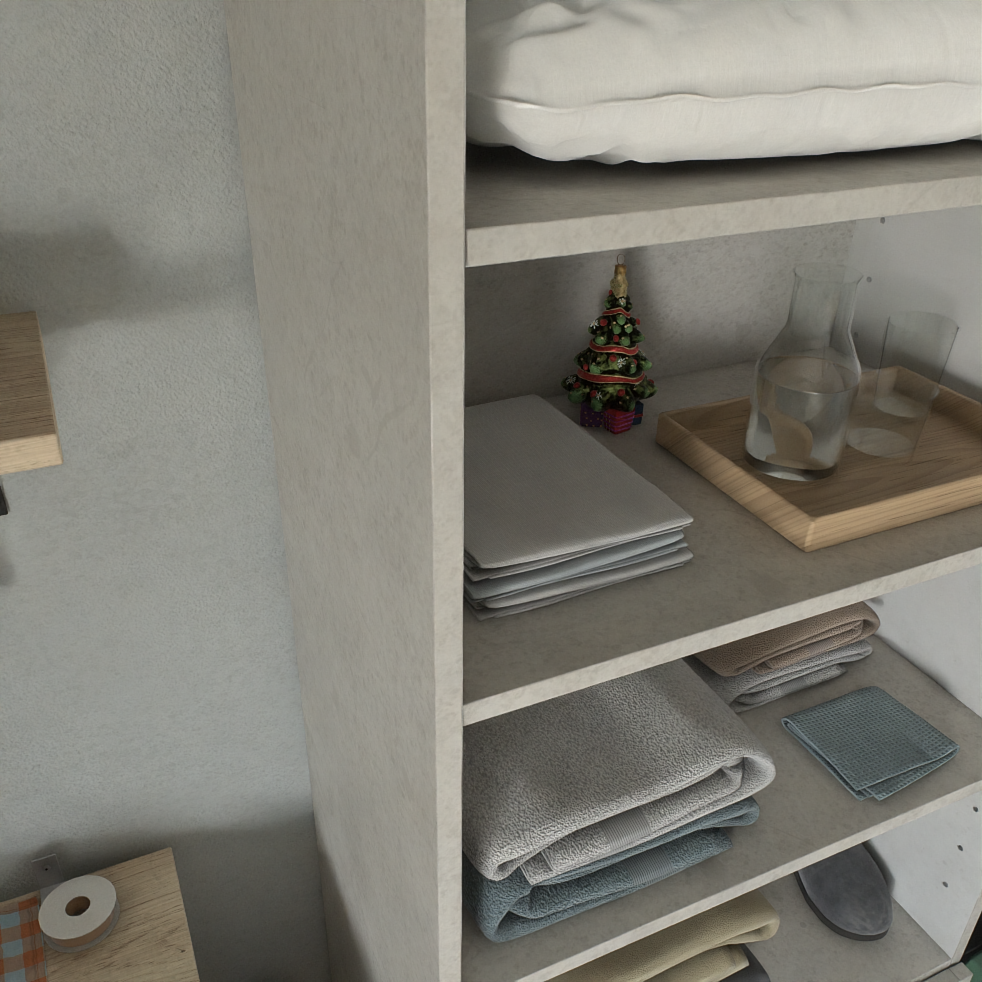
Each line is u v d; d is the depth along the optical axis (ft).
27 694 3.005
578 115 1.497
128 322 2.596
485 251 1.448
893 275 3.319
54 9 2.198
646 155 1.647
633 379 2.897
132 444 2.763
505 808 2.532
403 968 2.681
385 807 2.466
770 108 1.637
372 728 2.417
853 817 2.961
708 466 2.699
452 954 2.273
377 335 1.705
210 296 2.657
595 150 1.617
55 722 3.096
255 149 2.295
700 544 2.428
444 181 1.354
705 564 2.350
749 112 1.623
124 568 2.940
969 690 3.385
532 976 2.500
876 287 3.397
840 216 1.715
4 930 3.167
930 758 3.127
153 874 3.379
